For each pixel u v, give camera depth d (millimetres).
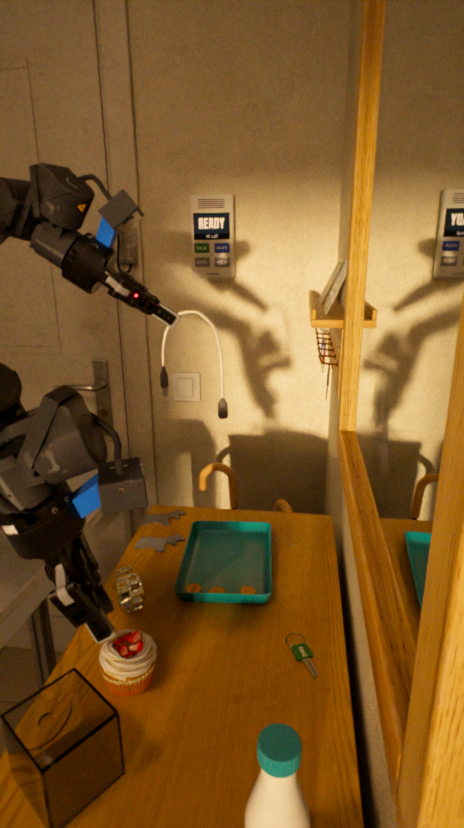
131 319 1424
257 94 1222
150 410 1504
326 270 1326
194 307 1403
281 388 1442
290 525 915
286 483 1532
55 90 1279
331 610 698
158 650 631
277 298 1365
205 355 1442
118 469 506
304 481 1522
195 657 619
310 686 577
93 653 627
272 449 1504
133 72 1243
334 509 1114
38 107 1297
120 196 676
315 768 485
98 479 505
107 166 1317
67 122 1299
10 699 1682
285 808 370
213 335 1421
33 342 1501
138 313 1416
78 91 1273
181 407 1502
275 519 936
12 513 505
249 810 388
